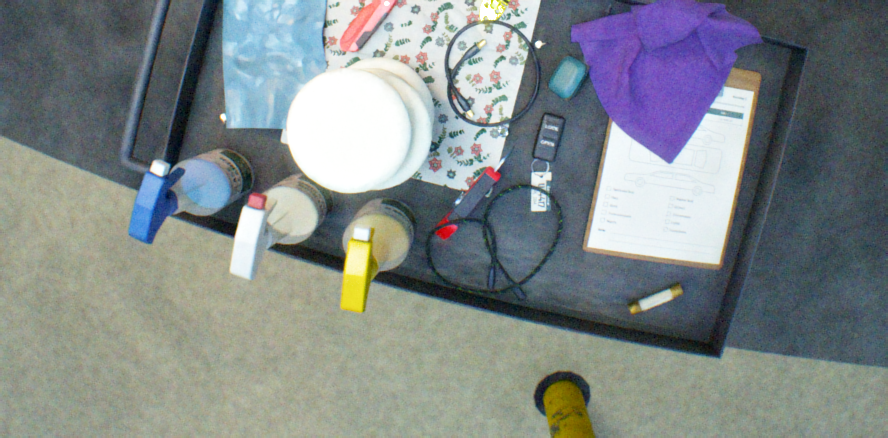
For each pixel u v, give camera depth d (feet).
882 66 6.571
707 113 3.542
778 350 6.354
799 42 6.592
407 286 3.339
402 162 2.758
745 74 3.558
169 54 6.591
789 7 6.618
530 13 3.592
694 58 3.496
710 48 3.485
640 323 3.470
